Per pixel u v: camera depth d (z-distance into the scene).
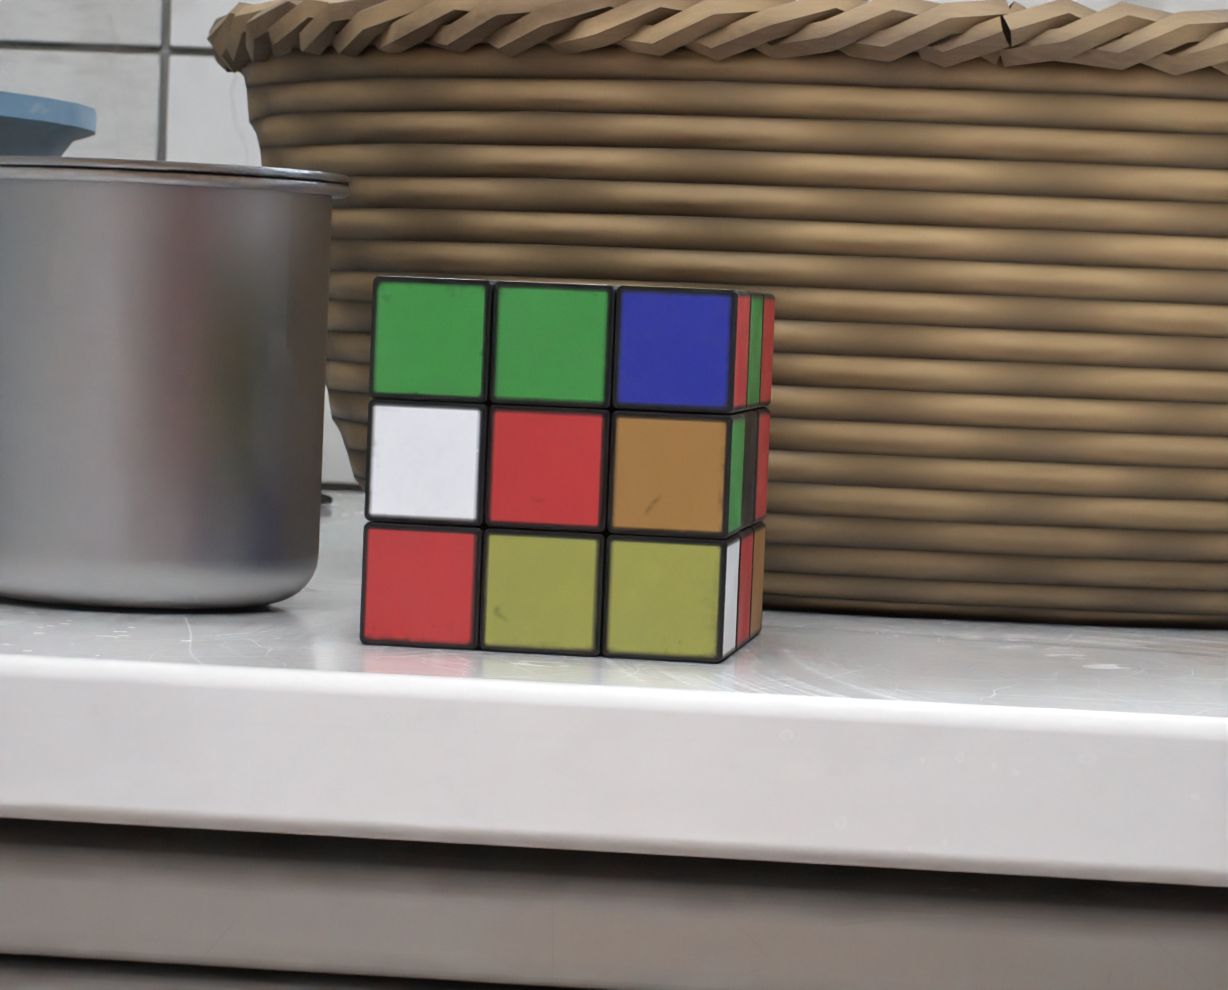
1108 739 0.641
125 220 0.749
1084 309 0.797
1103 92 0.784
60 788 0.661
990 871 0.646
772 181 0.797
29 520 0.756
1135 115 0.787
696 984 0.697
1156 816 0.641
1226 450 0.809
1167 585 0.820
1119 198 0.791
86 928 0.708
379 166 0.840
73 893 0.708
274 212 0.763
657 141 0.801
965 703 0.648
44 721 0.661
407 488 0.708
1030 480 0.809
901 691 0.664
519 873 0.705
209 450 0.756
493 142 0.818
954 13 0.779
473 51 0.814
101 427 0.751
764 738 0.647
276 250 0.764
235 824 0.658
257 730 0.657
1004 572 0.818
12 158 0.753
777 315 0.805
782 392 0.809
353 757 0.655
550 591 0.705
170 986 0.707
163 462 0.752
